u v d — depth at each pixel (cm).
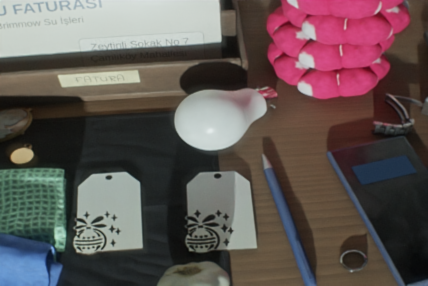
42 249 42.2
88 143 54.3
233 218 48.4
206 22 55.2
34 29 54.6
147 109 57.1
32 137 54.9
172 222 48.7
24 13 53.5
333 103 57.1
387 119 55.7
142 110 57.0
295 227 47.4
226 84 57.0
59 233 44.9
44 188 47.2
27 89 55.7
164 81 56.1
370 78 55.2
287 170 52.0
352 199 49.4
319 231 48.0
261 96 53.7
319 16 49.4
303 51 52.9
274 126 55.4
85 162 52.9
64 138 54.8
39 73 53.9
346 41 50.3
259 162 52.7
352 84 55.0
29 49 55.9
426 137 54.2
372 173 50.5
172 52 57.1
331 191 50.5
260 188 50.9
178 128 50.8
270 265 46.1
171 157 53.1
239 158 53.0
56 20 54.2
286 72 56.5
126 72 54.6
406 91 58.1
